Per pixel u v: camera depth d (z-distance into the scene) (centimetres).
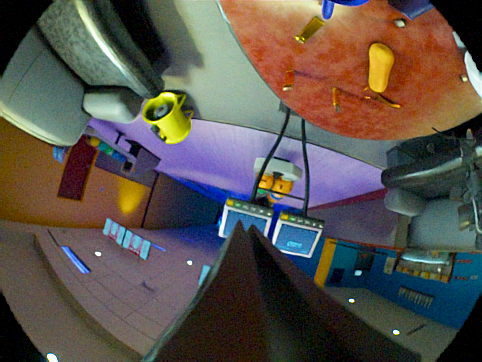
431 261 200.6
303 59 29.3
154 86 70.0
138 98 78.3
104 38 29.4
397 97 24.8
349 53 22.0
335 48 22.6
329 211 384.3
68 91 45.7
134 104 74.4
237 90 111.8
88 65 41.0
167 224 936.1
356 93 32.1
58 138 52.4
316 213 472.6
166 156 382.9
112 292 174.8
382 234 169.9
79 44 24.8
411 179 70.1
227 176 419.7
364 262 522.6
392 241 144.1
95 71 47.2
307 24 19.1
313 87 37.0
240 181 436.3
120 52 41.3
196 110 153.0
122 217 529.7
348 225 275.6
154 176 705.5
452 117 13.2
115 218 489.2
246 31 25.5
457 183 35.3
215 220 2279.5
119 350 83.8
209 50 77.1
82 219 329.2
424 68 11.4
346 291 450.1
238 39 28.2
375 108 33.1
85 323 87.9
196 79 106.9
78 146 285.2
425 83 14.4
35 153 139.8
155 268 349.5
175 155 350.7
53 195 215.4
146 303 197.4
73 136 63.9
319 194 338.0
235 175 385.2
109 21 24.2
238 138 193.5
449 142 45.6
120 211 514.2
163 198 832.7
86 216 346.1
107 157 403.1
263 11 19.3
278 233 97.4
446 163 38.3
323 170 209.4
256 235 5.7
